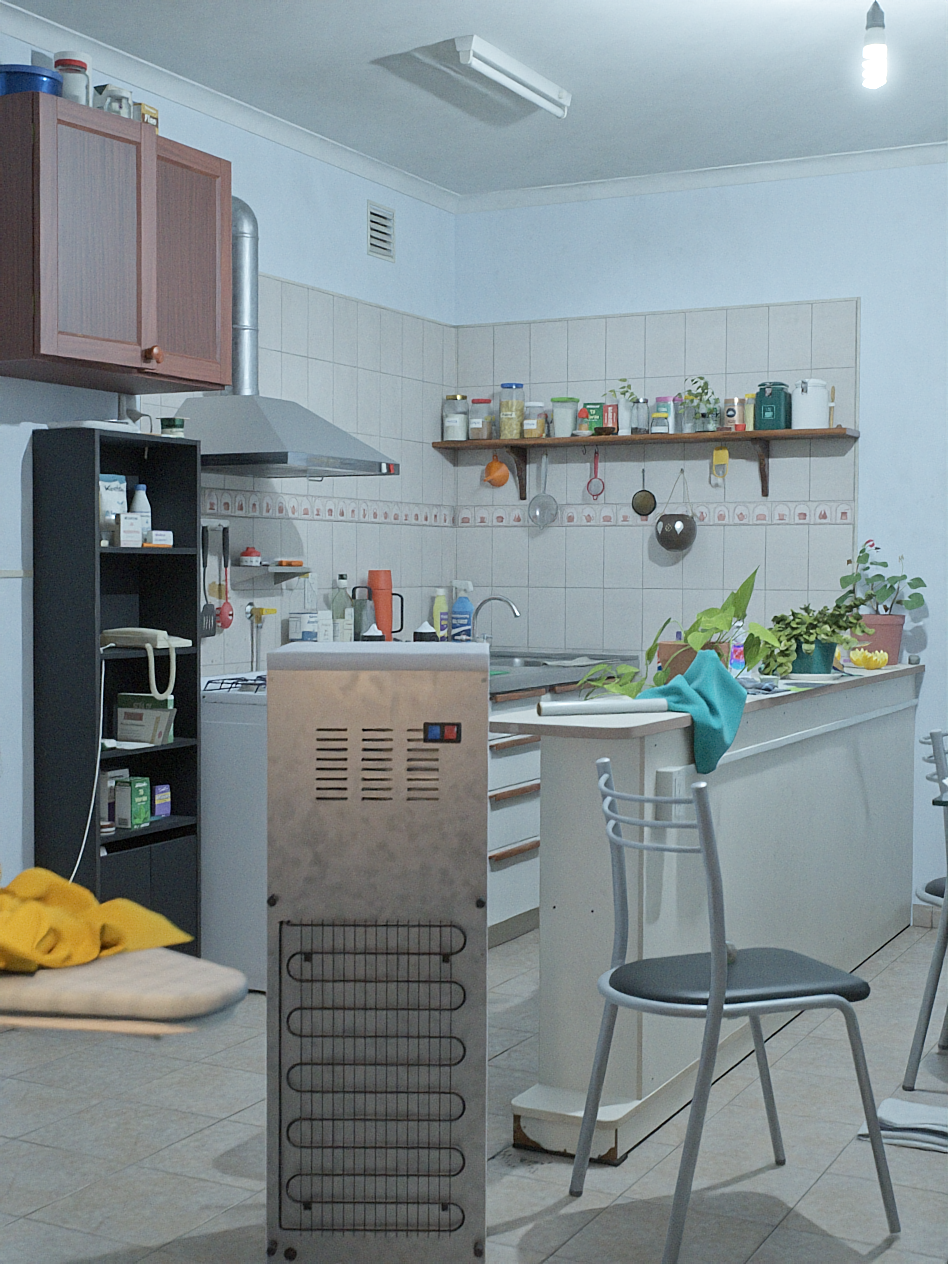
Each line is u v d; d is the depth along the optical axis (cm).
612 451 607.0
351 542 572.9
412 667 269.3
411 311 606.4
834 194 566.8
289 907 270.8
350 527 572.1
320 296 552.6
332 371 560.0
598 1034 350.0
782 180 575.1
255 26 431.8
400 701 269.5
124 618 466.4
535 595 623.1
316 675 269.5
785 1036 427.9
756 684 420.8
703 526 591.7
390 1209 272.4
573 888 351.8
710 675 371.7
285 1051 271.6
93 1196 317.0
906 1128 350.1
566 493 616.1
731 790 392.7
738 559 586.1
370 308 580.8
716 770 383.0
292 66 466.2
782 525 578.5
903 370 557.7
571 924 352.2
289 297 536.5
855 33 434.9
